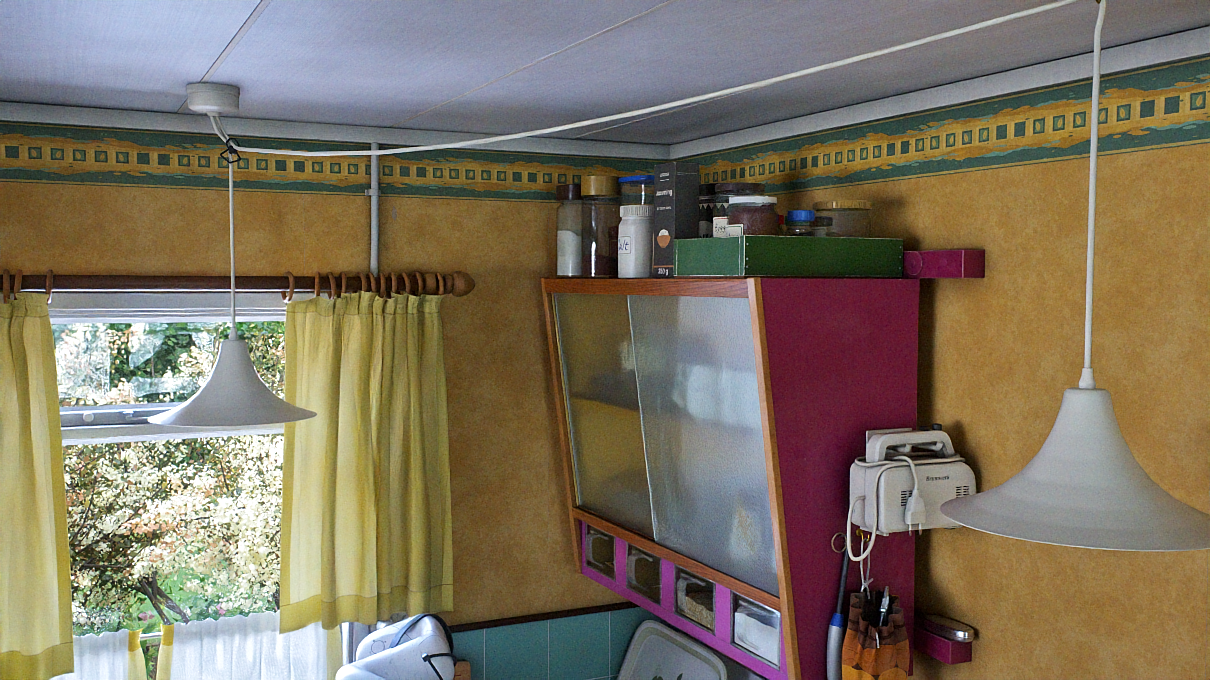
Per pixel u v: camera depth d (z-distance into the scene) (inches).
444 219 94.52
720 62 63.97
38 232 81.65
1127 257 60.00
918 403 74.54
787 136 86.28
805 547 68.84
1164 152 57.96
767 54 61.71
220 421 70.21
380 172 91.99
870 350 70.25
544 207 98.35
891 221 76.58
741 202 69.13
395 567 91.81
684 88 72.60
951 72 67.23
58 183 82.02
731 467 72.33
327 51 61.33
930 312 73.35
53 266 82.16
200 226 86.29
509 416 97.89
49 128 81.62
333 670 93.52
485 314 96.48
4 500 78.85
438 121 88.13
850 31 56.07
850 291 69.37
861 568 69.82
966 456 70.74
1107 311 61.18
